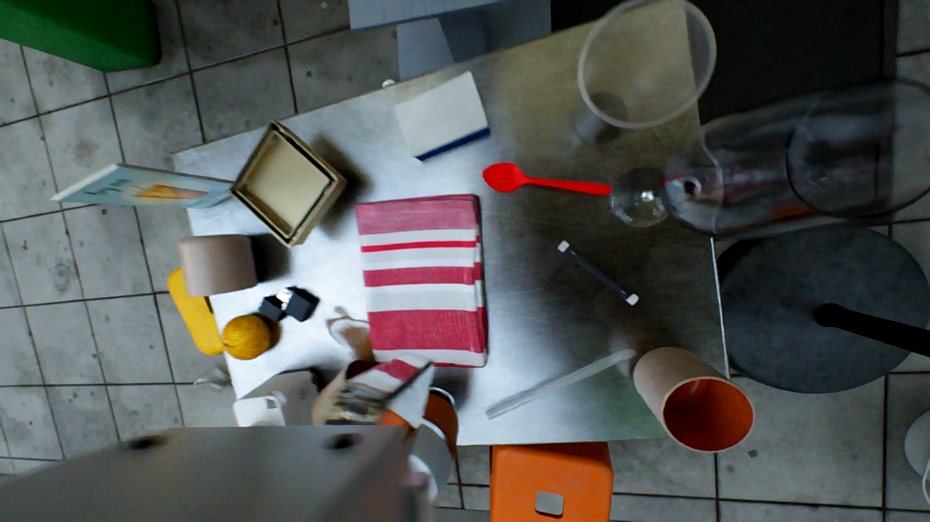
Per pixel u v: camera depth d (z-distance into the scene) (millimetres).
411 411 169
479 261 370
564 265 369
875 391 787
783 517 866
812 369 745
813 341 728
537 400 397
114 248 1235
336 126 405
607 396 378
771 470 857
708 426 314
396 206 381
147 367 1280
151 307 1235
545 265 374
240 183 380
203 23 1033
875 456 805
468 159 376
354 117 398
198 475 59
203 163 453
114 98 1144
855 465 816
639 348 364
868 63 709
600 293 365
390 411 125
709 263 339
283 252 445
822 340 723
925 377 761
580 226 360
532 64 349
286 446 73
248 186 393
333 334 445
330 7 942
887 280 694
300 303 434
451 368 415
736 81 763
